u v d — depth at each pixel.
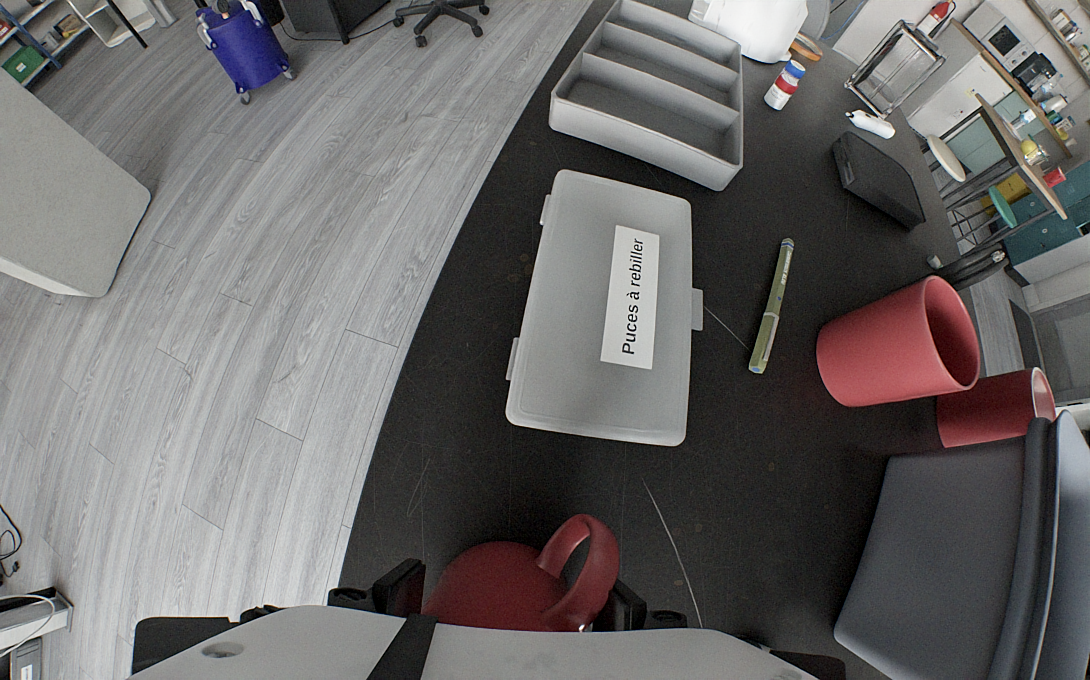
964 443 0.215
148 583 0.515
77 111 0.918
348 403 0.827
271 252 0.912
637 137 0.247
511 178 0.244
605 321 0.187
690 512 0.189
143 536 0.557
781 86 0.314
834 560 0.190
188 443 0.685
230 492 0.678
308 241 0.946
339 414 0.813
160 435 0.666
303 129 1.082
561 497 0.182
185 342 0.767
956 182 2.021
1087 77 0.949
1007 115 1.444
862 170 0.300
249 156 1.008
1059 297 1.469
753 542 0.188
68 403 0.585
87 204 0.596
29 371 0.552
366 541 0.156
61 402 0.576
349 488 0.759
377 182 1.051
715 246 0.254
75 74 0.999
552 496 0.182
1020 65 1.248
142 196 0.819
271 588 0.622
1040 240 1.455
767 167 0.301
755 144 0.310
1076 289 1.335
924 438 0.236
